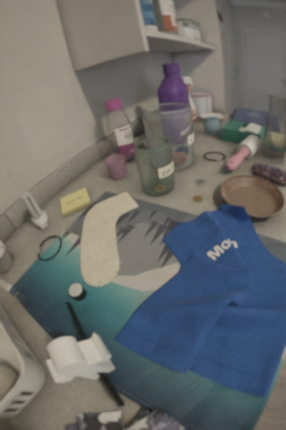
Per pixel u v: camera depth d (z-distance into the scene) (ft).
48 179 1.685
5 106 1.120
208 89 2.849
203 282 0.894
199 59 2.493
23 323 0.899
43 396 0.604
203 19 1.861
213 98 2.928
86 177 1.925
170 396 0.580
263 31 5.584
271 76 7.425
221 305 0.699
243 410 0.464
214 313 0.700
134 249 1.161
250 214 1.087
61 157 1.797
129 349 0.754
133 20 0.899
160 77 2.681
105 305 0.932
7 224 1.438
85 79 1.644
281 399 1.907
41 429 0.472
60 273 1.118
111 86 1.970
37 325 0.887
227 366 0.618
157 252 1.117
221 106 2.959
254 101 9.241
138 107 2.516
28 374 0.523
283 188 1.326
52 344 0.479
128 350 0.754
